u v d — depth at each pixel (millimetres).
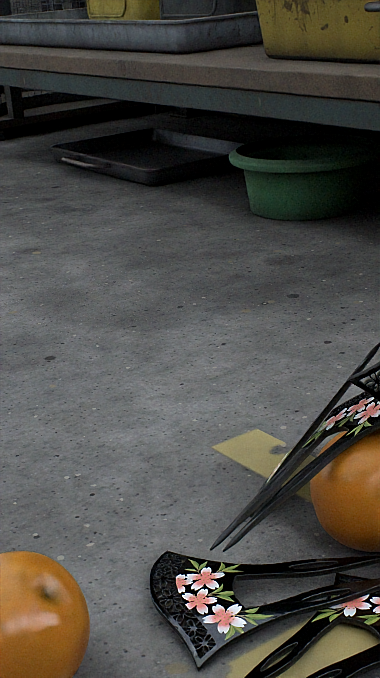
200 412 776
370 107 1033
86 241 1275
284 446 713
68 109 2141
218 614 522
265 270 1106
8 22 1739
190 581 551
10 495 675
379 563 571
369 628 507
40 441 749
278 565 556
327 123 1090
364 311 961
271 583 560
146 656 510
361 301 988
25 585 459
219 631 512
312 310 974
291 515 626
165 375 849
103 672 501
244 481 670
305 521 618
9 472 706
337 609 523
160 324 968
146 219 1360
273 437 725
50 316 1013
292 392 798
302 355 869
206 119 2138
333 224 1266
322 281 1055
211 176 1590
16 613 449
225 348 897
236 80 1190
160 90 1327
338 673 477
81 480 688
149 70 1330
